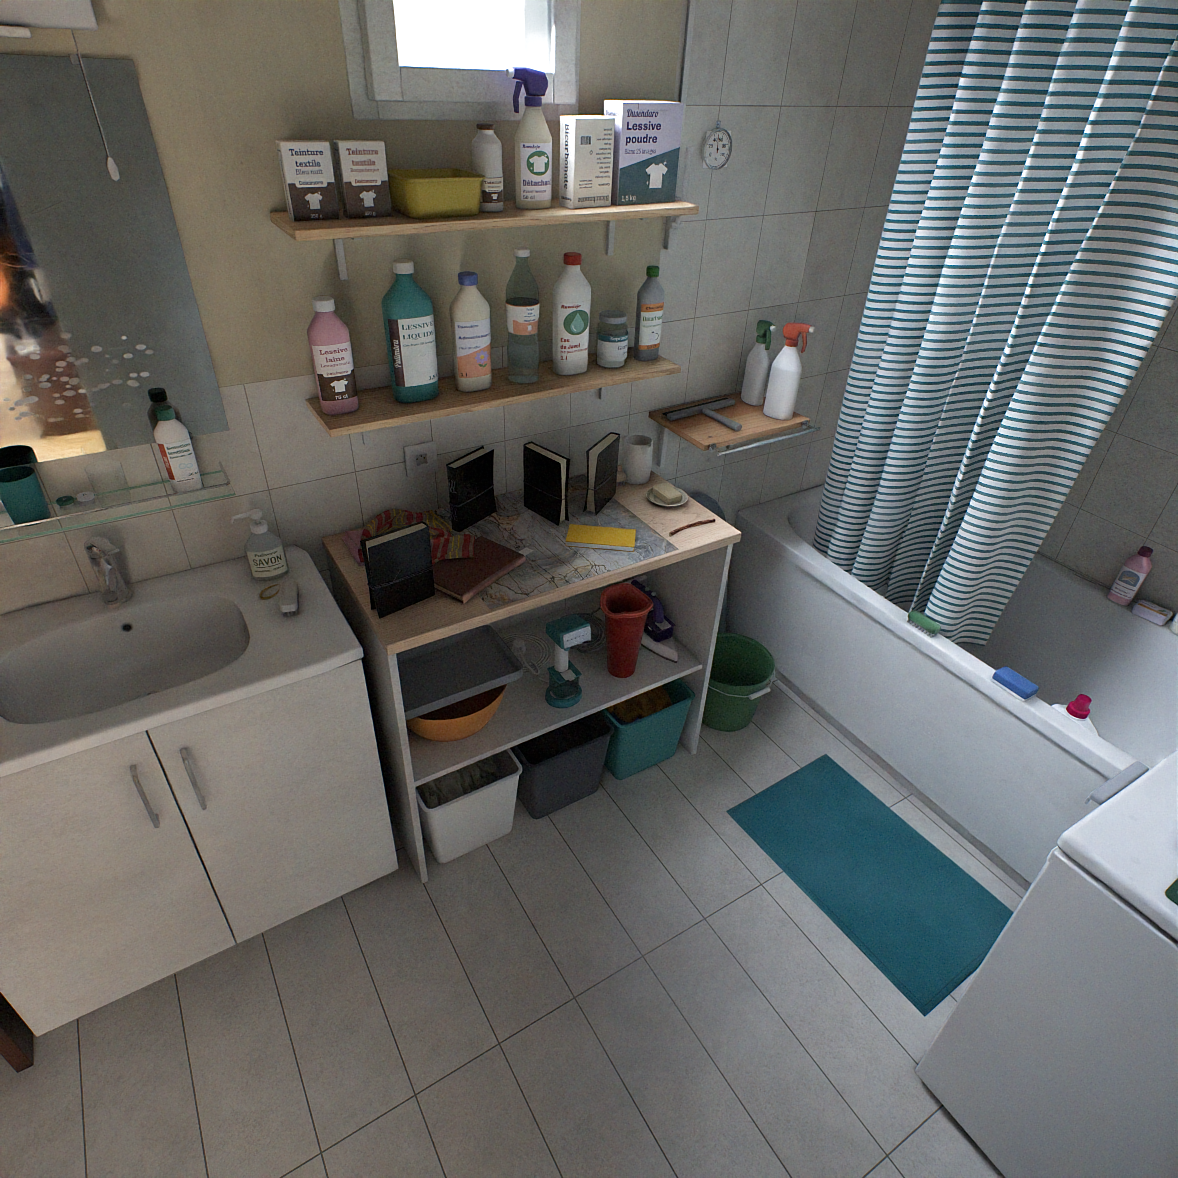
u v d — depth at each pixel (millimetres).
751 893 2047
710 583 2091
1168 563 2176
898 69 2051
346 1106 1605
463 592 1648
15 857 1358
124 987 1658
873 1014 1802
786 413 2169
